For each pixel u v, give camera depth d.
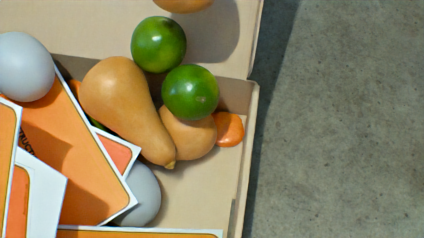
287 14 0.668
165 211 0.537
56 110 0.507
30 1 0.516
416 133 0.598
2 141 0.403
